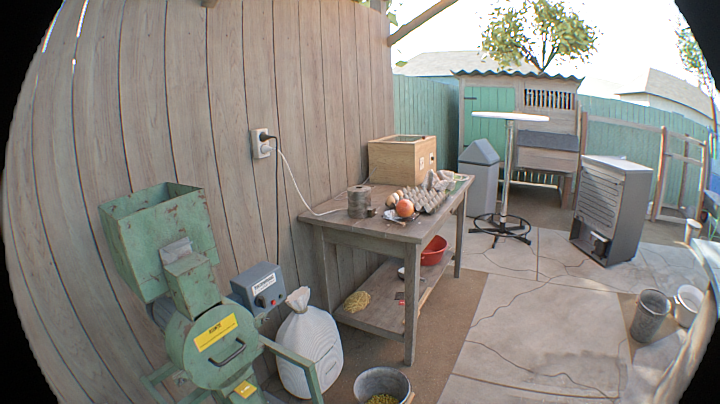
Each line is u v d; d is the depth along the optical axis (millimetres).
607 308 1570
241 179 1102
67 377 427
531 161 3134
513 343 1476
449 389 1247
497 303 1838
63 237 517
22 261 347
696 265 1617
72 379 448
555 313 1649
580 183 2302
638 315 1218
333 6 1399
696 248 757
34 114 357
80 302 559
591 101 3563
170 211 561
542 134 3132
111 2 485
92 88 542
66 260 524
